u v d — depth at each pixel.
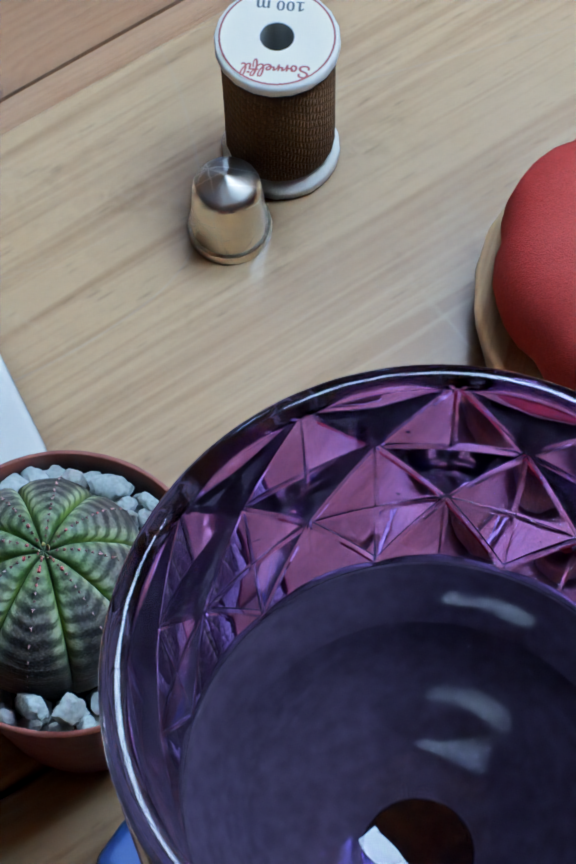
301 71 0.459
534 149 0.503
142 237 0.494
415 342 0.483
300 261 0.492
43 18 1.425
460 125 0.506
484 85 0.510
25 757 0.445
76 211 0.497
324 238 0.494
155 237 0.494
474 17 0.518
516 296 0.450
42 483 0.400
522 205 0.456
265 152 0.482
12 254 0.493
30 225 0.496
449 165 0.501
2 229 0.496
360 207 0.497
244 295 0.488
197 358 0.482
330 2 0.520
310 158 0.487
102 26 1.422
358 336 0.484
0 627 0.390
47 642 0.387
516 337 0.455
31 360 0.482
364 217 0.496
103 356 0.482
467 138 0.504
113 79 0.512
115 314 0.487
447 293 0.488
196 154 0.503
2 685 0.398
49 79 1.405
